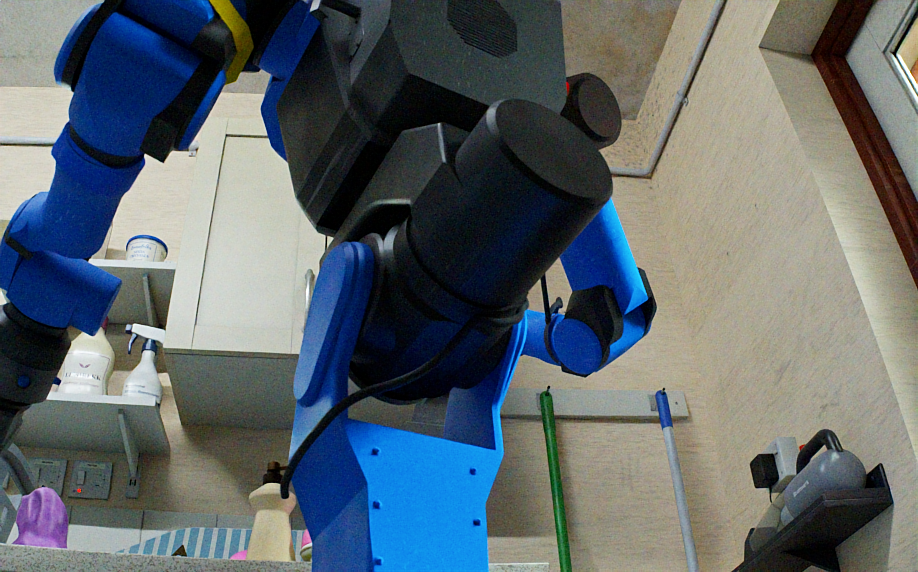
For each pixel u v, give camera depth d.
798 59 1.859
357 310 0.703
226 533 1.687
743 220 1.924
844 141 1.706
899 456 1.306
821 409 1.557
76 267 0.824
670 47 2.390
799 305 1.662
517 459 1.921
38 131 2.309
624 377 2.092
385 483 0.658
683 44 2.295
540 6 0.902
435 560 0.641
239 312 1.689
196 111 0.683
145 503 1.732
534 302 2.190
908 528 1.262
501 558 1.776
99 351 1.760
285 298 1.725
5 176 2.196
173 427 1.846
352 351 0.704
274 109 0.957
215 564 1.077
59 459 1.745
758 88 1.860
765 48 1.862
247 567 1.082
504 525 1.822
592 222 1.099
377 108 0.790
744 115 1.929
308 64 0.893
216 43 0.699
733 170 1.982
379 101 0.787
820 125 1.724
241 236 1.802
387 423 1.879
